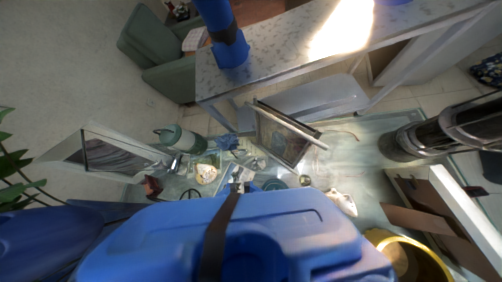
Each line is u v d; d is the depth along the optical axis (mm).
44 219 147
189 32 1195
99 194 844
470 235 170
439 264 200
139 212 108
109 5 1021
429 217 212
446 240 211
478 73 956
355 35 443
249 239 76
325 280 70
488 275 167
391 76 1006
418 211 225
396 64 909
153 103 1287
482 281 178
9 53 605
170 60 1192
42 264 137
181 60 1054
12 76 605
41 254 136
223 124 753
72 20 815
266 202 121
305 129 209
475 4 374
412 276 236
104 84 934
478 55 1041
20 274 126
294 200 123
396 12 434
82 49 844
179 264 64
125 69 1081
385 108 1076
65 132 738
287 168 356
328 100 895
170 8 1473
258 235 76
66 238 153
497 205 739
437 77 1060
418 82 1018
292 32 529
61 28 767
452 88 1004
